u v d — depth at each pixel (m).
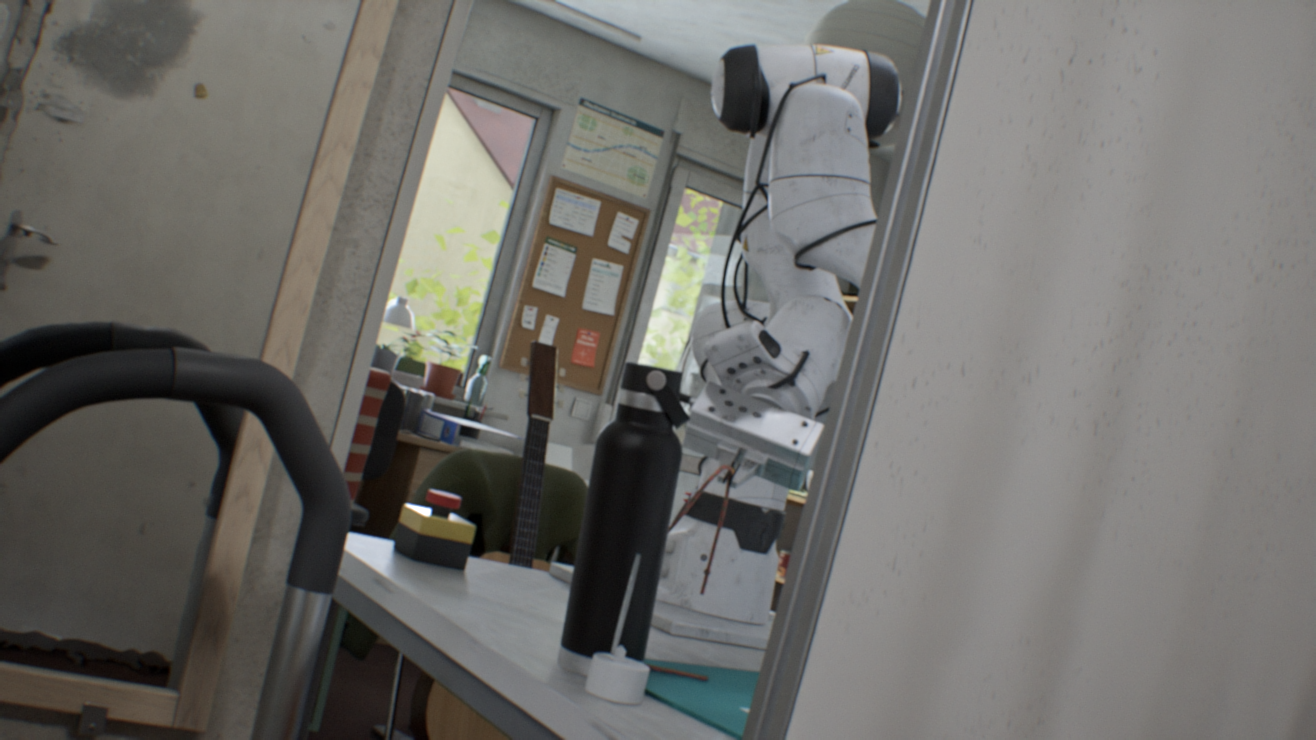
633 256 5.887
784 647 0.871
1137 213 0.949
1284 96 1.025
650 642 1.456
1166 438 0.993
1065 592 0.955
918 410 0.865
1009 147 0.881
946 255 0.864
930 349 0.865
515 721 1.148
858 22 3.512
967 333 0.877
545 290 5.681
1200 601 1.034
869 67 1.585
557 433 5.806
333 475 1.091
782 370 1.379
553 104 5.626
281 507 1.242
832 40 3.531
